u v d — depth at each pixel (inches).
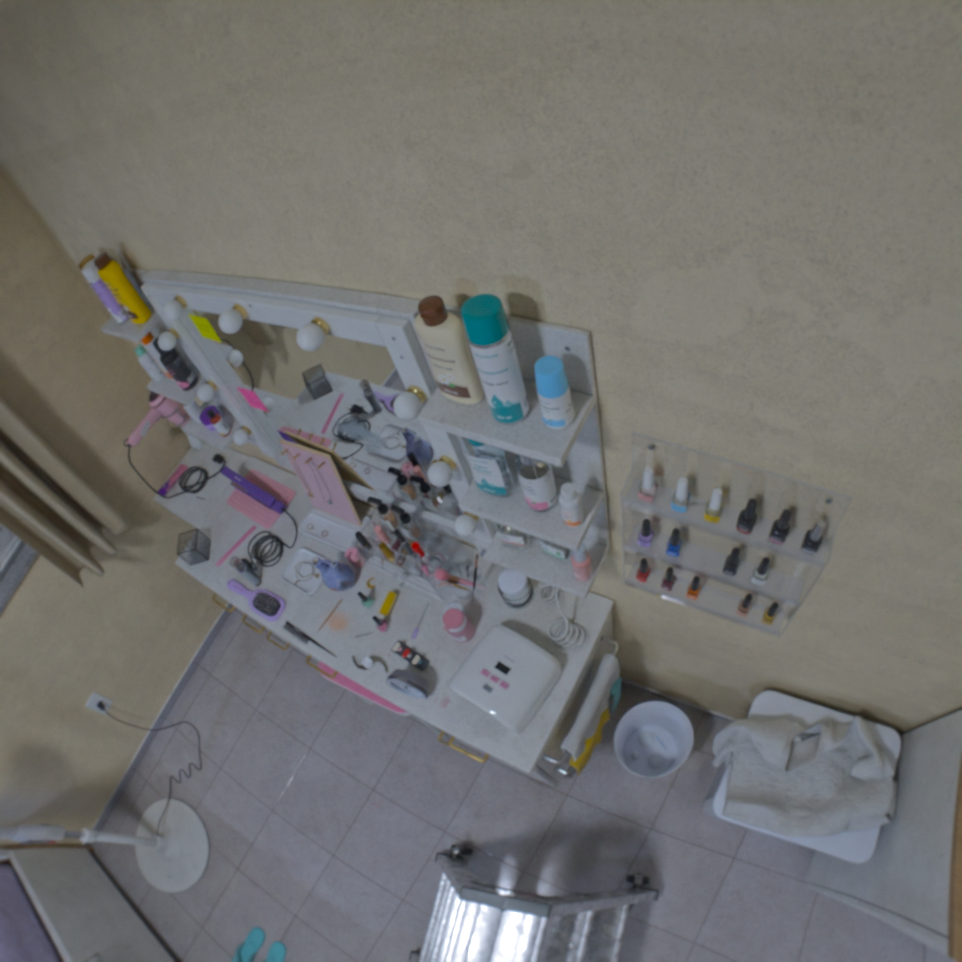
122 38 24.02
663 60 15.50
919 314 17.51
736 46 13.86
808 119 14.55
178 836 73.57
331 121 24.23
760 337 23.07
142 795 80.15
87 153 35.16
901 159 13.76
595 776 71.15
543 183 22.37
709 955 53.06
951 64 11.36
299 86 22.98
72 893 62.11
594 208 22.22
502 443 31.08
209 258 39.97
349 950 61.57
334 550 65.03
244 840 73.64
